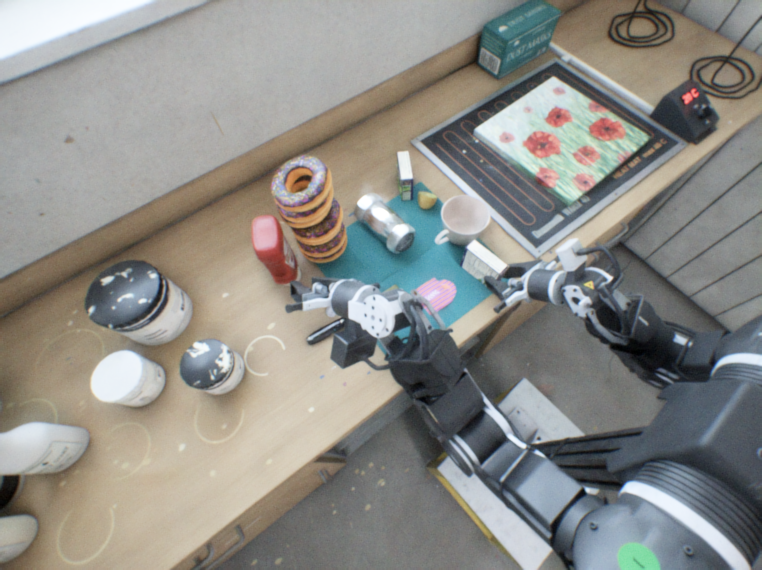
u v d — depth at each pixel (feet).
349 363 1.808
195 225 2.809
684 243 5.173
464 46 3.339
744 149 4.029
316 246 2.454
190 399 2.251
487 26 3.197
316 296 1.785
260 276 2.605
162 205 2.660
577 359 5.248
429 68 3.274
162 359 2.364
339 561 4.304
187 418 2.204
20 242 2.308
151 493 2.038
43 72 1.802
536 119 3.090
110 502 2.024
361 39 2.719
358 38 2.699
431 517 4.469
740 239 4.560
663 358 1.936
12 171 2.016
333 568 4.277
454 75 3.477
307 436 2.144
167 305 2.226
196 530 1.958
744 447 1.064
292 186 2.163
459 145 3.063
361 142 3.136
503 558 4.278
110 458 2.120
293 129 2.901
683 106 2.974
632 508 1.149
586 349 5.307
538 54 3.532
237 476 2.063
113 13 1.742
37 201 2.198
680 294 5.636
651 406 4.952
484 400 1.694
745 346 1.398
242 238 2.747
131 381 2.063
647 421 4.873
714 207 4.599
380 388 2.251
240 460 2.098
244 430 2.167
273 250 2.074
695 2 3.692
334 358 1.820
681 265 5.395
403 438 4.858
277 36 2.344
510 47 3.188
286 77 2.580
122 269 2.201
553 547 1.291
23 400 2.274
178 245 2.735
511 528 3.100
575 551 1.136
